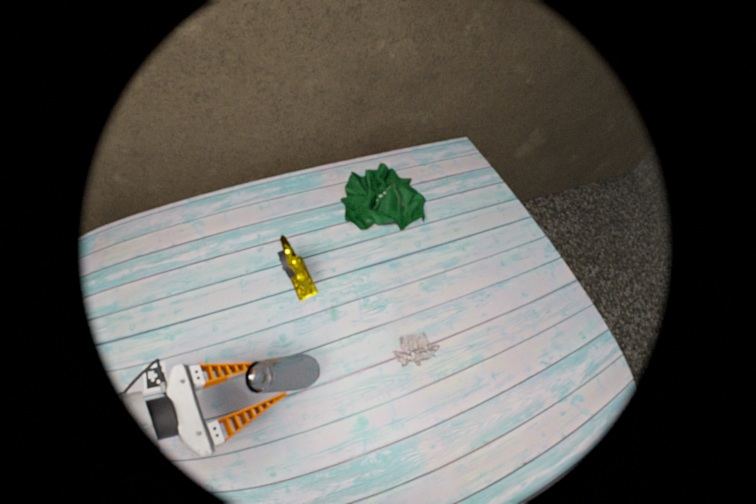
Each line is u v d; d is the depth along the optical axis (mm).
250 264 639
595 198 1885
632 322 1363
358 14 578
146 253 640
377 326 574
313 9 538
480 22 675
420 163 852
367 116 844
